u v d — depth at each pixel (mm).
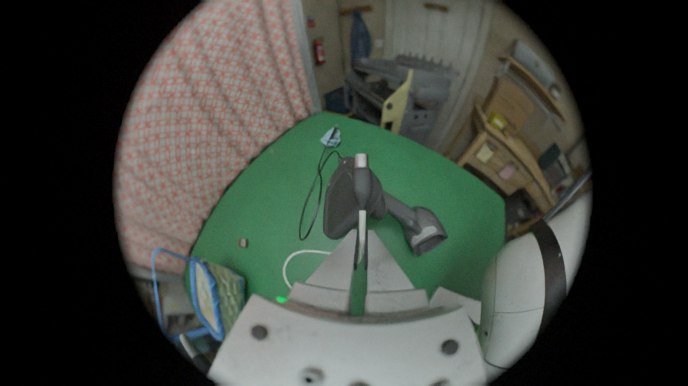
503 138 338
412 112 546
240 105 250
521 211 456
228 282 125
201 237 225
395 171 327
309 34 525
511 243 51
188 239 180
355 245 77
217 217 270
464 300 130
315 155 372
